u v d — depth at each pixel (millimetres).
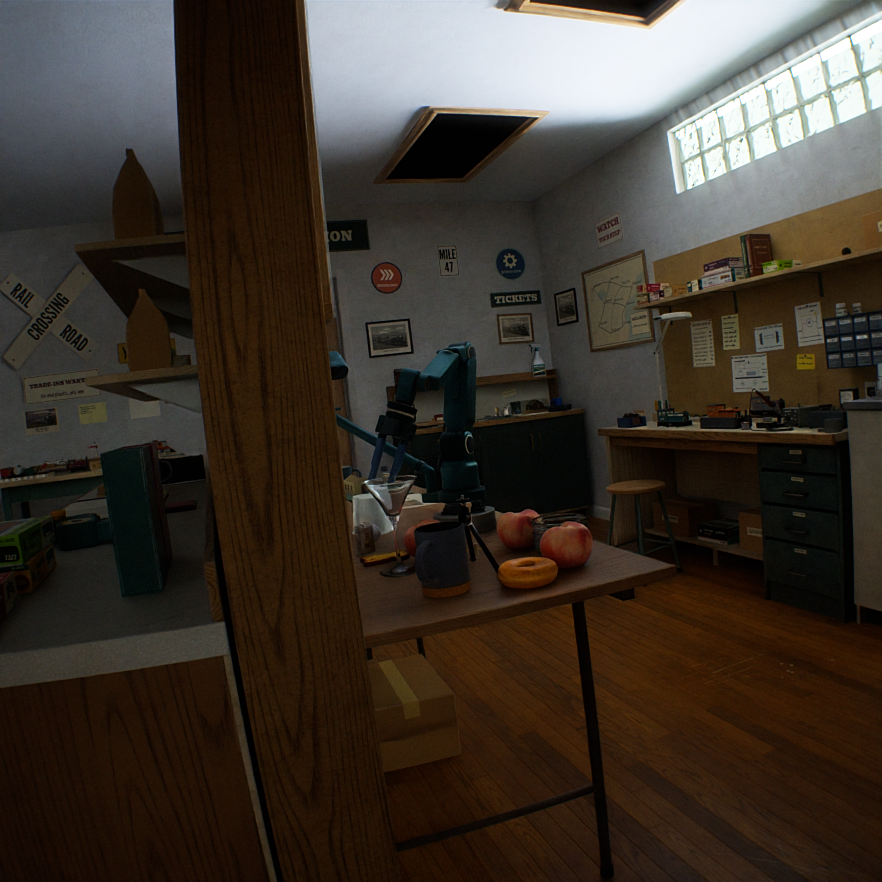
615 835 1549
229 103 590
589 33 2900
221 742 660
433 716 2034
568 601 1109
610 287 4909
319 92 3264
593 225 5008
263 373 606
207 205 587
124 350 4858
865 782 1543
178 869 644
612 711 2218
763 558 3041
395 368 5497
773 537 2966
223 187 591
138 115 3171
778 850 1370
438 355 1660
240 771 665
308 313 617
